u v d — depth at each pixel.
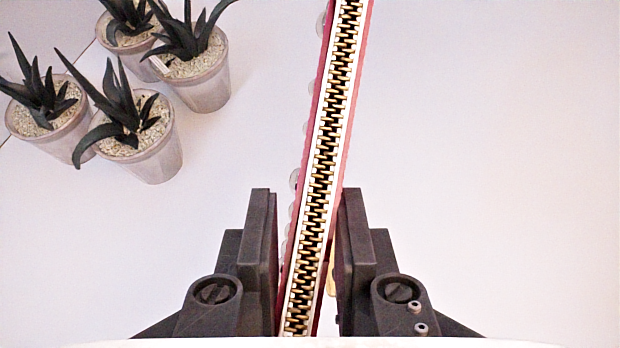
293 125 0.671
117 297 0.579
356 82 0.141
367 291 0.117
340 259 0.130
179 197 0.638
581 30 0.682
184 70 0.637
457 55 0.692
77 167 0.523
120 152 0.582
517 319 0.503
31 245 0.633
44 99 0.612
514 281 0.523
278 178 0.631
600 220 0.543
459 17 0.728
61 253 0.621
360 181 0.611
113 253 0.610
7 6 0.675
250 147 0.662
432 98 0.660
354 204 0.138
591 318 0.494
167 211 0.630
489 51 0.687
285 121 0.676
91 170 0.681
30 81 0.578
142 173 0.615
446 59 0.691
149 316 0.562
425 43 0.712
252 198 0.141
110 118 0.578
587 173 0.573
